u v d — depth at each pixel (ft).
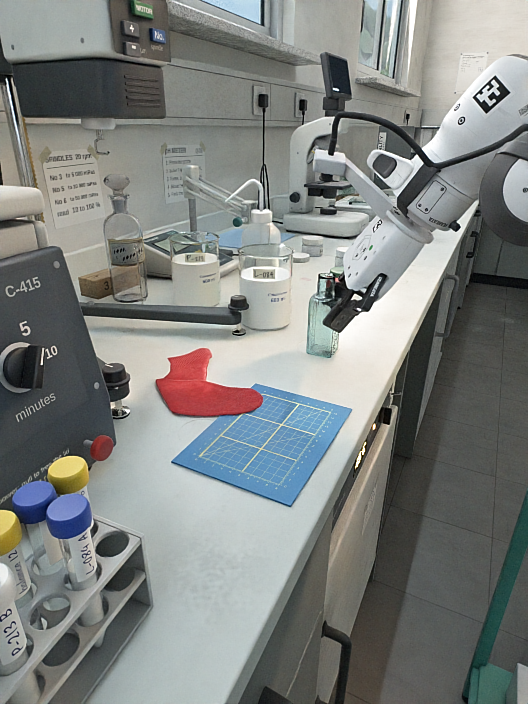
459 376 8.288
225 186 5.163
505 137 1.498
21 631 0.750
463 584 4.512
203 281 2.778
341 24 7.277
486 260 12.765
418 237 1.838
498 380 8.166
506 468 6.054
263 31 5.726
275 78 5.708
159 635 1.028
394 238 1.825
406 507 5.420
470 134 1.595
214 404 1.866
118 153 3.659
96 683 0.929
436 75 13.497
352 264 2.024
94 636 0.895
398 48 11.605
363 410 1.849
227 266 3.491
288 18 5.872
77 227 3.441
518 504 5.476
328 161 1.745
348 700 3.595
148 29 1.674
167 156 4.183
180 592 1.122
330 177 1.820
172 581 1.149
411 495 5.597
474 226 10.069
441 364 8.705
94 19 1.527
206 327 2.603
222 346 2.379
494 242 12.510
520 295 12.332
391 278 1.914
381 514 4.150
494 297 12.174
